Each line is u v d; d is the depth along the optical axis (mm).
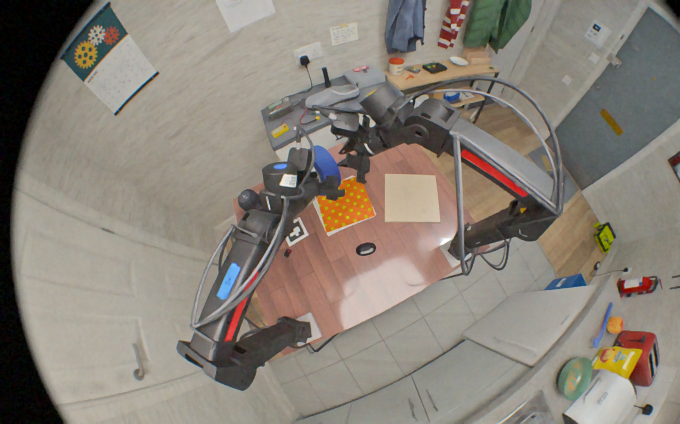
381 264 674
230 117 815
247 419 711
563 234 1532
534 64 1382
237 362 222
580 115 1269
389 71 1011
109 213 450
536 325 749
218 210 1331
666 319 355
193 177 949
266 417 845
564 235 1528
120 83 257
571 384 412
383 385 1210
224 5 328
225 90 672
